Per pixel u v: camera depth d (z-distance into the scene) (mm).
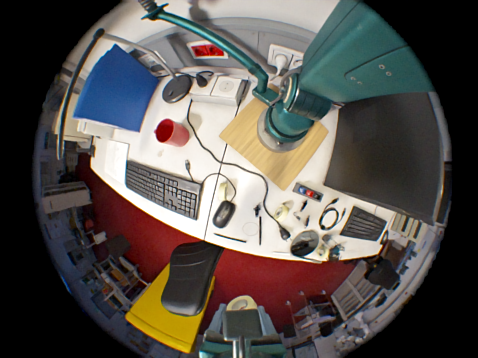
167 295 255
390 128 111
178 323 467
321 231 378
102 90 145
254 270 1361
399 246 662
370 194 156
